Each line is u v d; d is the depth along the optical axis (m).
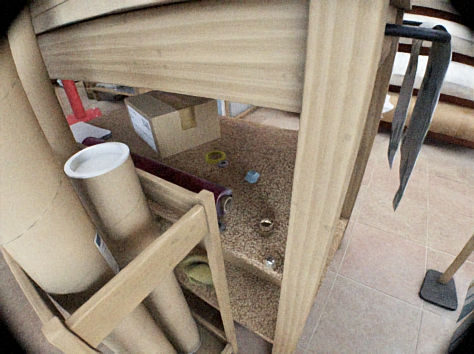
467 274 0.790
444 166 1.372
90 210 0.296
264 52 0.208
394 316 0.714
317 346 0.668
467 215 1.033
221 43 0.226
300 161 0.230
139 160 0.548
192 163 0.635
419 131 0.354
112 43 0.313
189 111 0.647
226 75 0.242
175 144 0.667
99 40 0.325
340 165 0.209
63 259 0.200
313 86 0.186
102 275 0.245
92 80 0.392
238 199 0.508
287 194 0.513
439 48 0.358
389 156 0.387
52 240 0.187
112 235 0.321
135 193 0.315
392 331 0.677
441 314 0.691
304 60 0.193
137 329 0.316
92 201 0.283
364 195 1.205
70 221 0.201
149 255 0.245
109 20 0.292
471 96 1.227
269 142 0.709
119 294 0.222
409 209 1.101
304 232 0.279
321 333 0.698
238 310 0.607
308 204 0.253
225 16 0.208
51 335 0.167
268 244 0.409
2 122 0.136
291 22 0.182
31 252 0.179
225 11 0.206
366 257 0.909
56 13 0.301
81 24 0.329
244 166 0.611
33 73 0.304
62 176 0.198
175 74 0.280
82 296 0.229
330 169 0.217
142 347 0.337
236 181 0.560
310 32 0.166
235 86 0.244
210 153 0.658
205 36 0.231
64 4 0.280
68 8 0.279
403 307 0.734
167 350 0.413
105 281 0.250
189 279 0.670
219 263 0.383
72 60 0.397
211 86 0.260
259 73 0.221
